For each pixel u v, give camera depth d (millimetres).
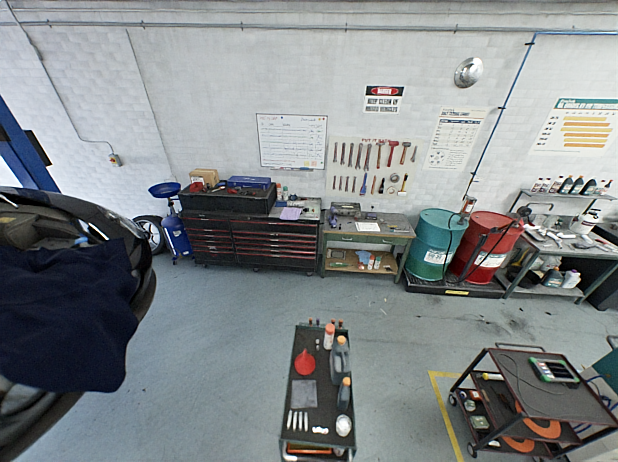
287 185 3390
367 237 3093
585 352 2650
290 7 2319
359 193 3333
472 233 3069
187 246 3586
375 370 2441
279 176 3324
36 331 1130
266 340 2697
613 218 3257
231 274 3589
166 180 3512
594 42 2276
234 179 3167
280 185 3260
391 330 2836
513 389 1549
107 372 1367
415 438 1983
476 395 2081
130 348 2588
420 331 2832
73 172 3567
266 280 3496
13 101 3051
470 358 2567
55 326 1149
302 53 2516
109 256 1549
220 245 3294
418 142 2889
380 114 2776
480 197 3249
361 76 2587
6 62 2803
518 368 1664
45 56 2734
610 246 2800
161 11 2402
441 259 3095
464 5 2209
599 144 2757
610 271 2865
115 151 3320
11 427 1013
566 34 2214
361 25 2334
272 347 2628
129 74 2765
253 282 3457
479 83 2533
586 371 1710
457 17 2258
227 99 2827
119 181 3588
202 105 2889
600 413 1445
